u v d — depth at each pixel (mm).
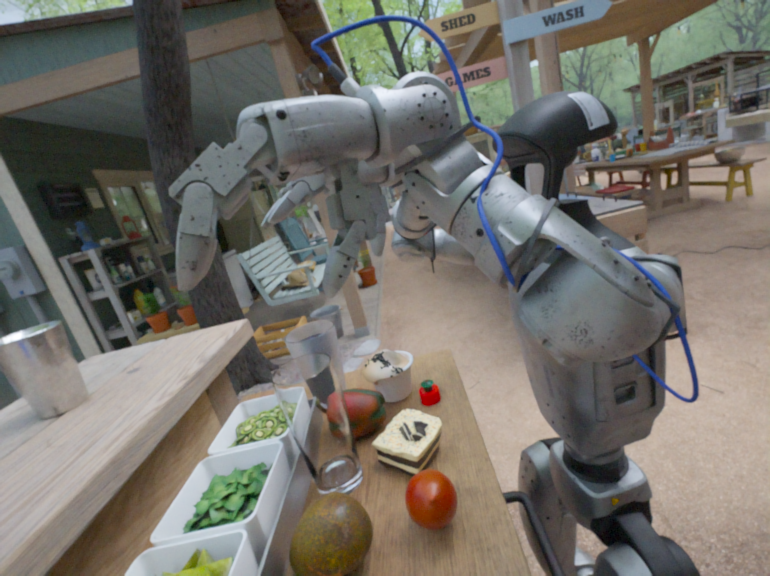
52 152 3594
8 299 3425
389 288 4672
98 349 3553
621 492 556
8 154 3167
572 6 1771
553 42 3130
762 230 3468
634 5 5600
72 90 2790
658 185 4657
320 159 231
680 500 1301
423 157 264
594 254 228
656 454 1498
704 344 2086
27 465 431
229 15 2674
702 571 1091
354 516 370
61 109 3381
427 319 3415
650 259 354
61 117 3567
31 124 3446
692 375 269
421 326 3297
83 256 3386
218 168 201
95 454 417
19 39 2696
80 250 3639
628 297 220
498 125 16533
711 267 2991
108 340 3592
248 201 6276
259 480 450
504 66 1932
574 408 505
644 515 573
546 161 437
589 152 5707
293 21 2932
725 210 4323
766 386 1691
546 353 508
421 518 373
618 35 7358
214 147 199
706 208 4588
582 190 5305
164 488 545
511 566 353
